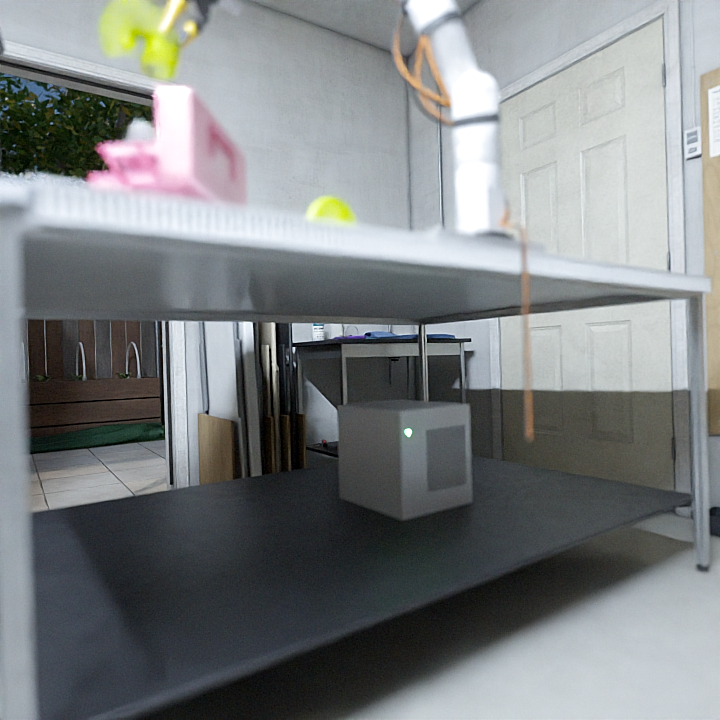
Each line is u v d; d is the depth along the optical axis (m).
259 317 2.144
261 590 1.058
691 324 1.637
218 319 2.040
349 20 3.180
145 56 1.011
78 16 2.509
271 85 3.050
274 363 2.538
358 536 1.363
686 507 1.662
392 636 1.304
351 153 3.345
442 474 1.576
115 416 4.758
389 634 1.314
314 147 3.200
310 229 0.794
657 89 2.235
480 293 1.629
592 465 2.531
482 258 1.006
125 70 2.620
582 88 2.527
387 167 3.499
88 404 4.640
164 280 1.202
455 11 1.118
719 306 2.047
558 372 2.679
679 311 2.170
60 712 0.702
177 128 0.896
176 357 2.728
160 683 0.759
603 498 1.652
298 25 3.150
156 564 1.211
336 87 3.290
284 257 0.817
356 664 1.189
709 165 2.063
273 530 1.431
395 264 0.935
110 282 1.209
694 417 1.637
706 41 2.076
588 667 1.153
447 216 3.310
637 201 2.318
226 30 2.906
